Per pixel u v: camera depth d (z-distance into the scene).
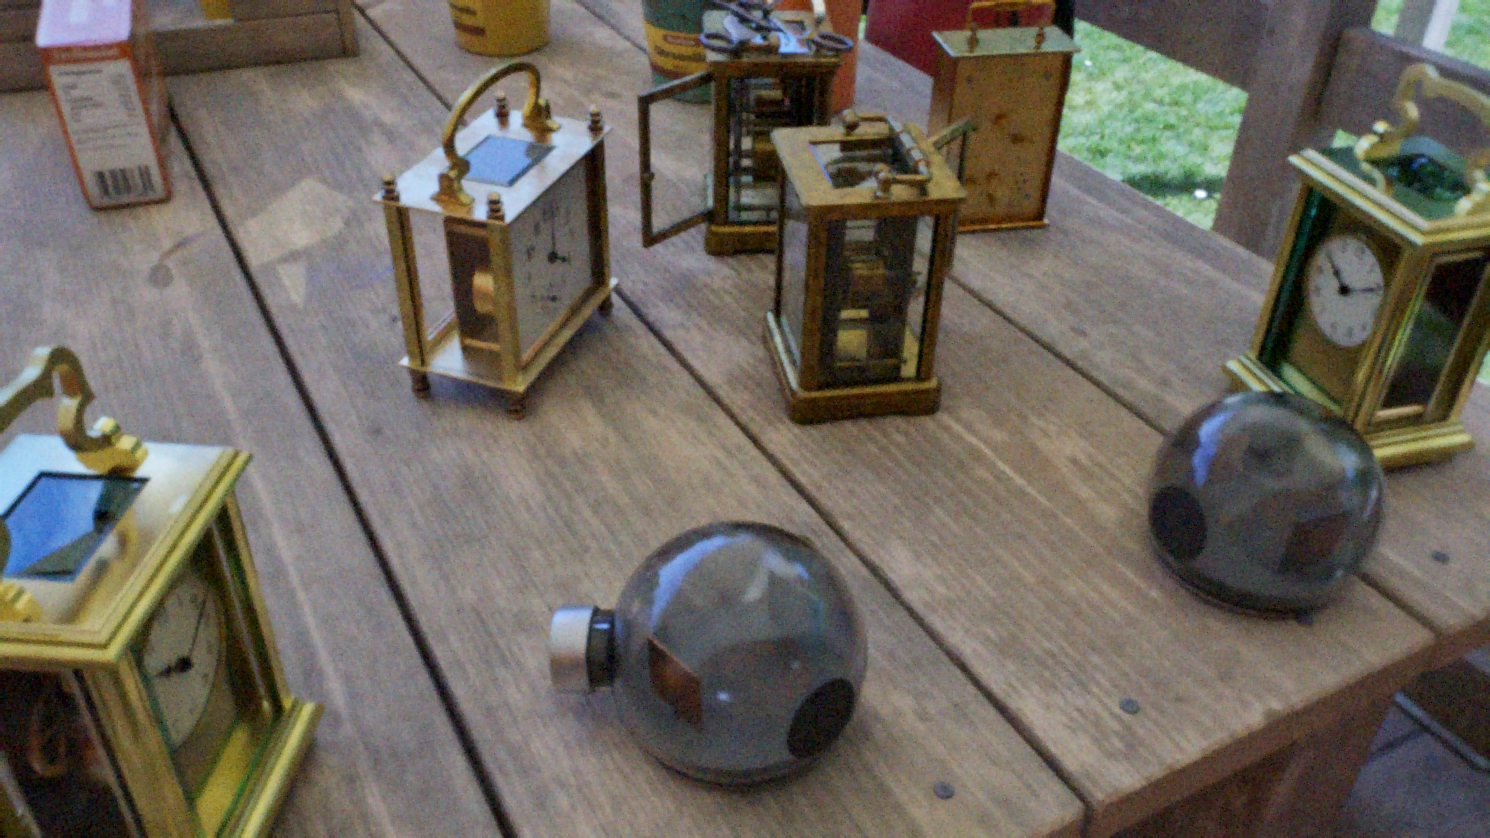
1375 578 0.577
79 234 0.817
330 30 1.069
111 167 0.829
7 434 0.643
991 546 0.588
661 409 0.670
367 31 1.140
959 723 0.500
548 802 0.466
